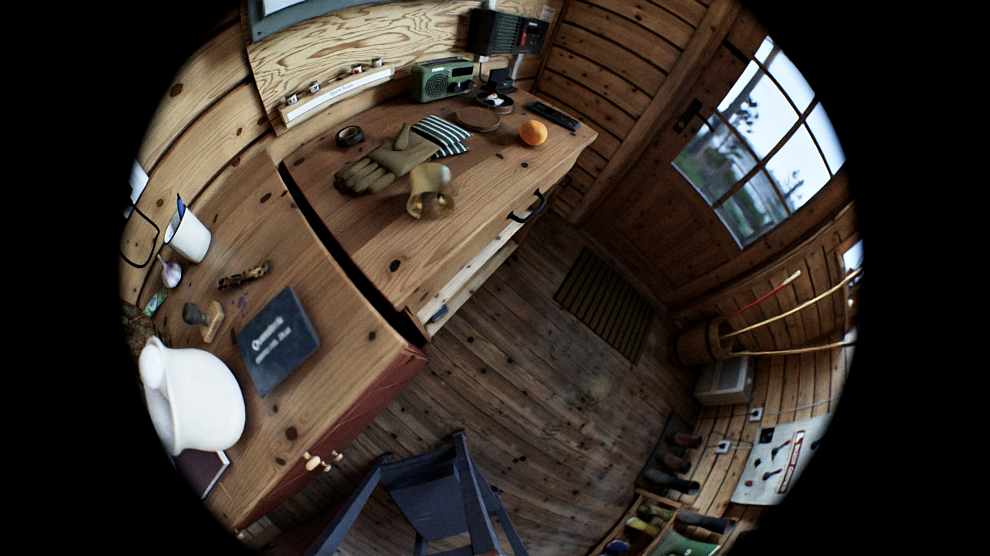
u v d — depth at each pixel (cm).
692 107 50.9
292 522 33.1
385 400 58.9
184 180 11.4
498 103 48.3
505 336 107.2
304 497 47.5
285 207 22.2
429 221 32.1
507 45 45.5
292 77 20.3
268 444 11.0
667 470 82.3
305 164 32.7
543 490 76.2
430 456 62.5
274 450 11.0
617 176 99.5
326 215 29.4
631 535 53.0
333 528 17.4
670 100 54.5
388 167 32.2
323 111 33.3
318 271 20.3
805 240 30.3
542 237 134.8
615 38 48.3
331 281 20.2
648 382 108.7
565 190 129.2
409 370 54.8
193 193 14.9
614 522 65.2
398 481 52.6
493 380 97.7
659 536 32.6
